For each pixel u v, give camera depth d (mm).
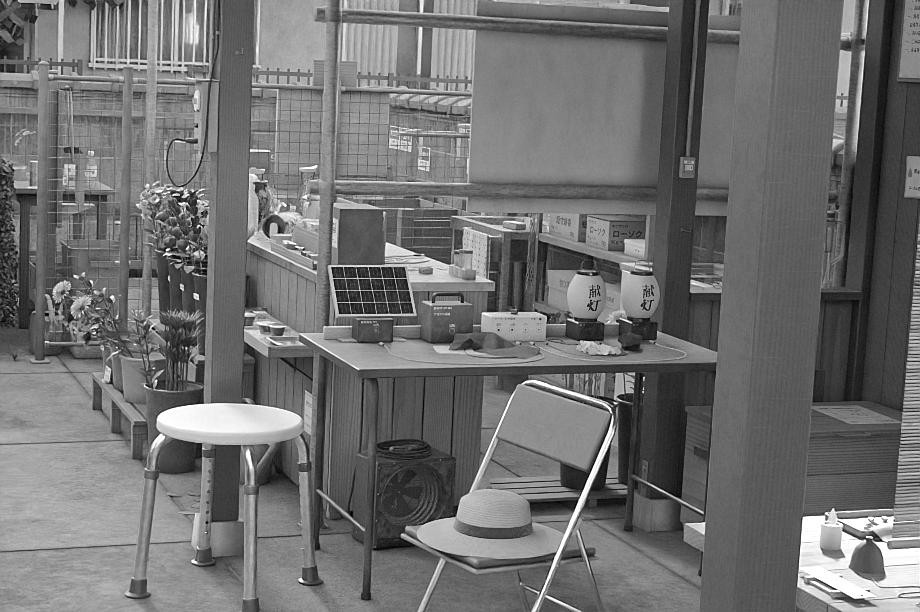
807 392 2487
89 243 9820
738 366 2485
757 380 2455
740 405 2480
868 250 6391
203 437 5047
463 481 6322
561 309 8365
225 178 5501
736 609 2502
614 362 5454
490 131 6148
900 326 6247
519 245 8945
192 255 7120
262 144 12396
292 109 9172
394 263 6631
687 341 6234
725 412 2520
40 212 8745
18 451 6954
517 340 5763
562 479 6629
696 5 5978
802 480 2507
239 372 5614
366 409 6146
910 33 6159
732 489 2503
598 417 4360
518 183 6216
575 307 5834
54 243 9503
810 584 2913
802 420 2492
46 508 6136
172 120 8935
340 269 5634
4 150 11773
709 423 5968
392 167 11906
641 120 6350
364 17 5872
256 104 12329
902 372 6237
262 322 6378
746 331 2463
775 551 2510
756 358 2449
